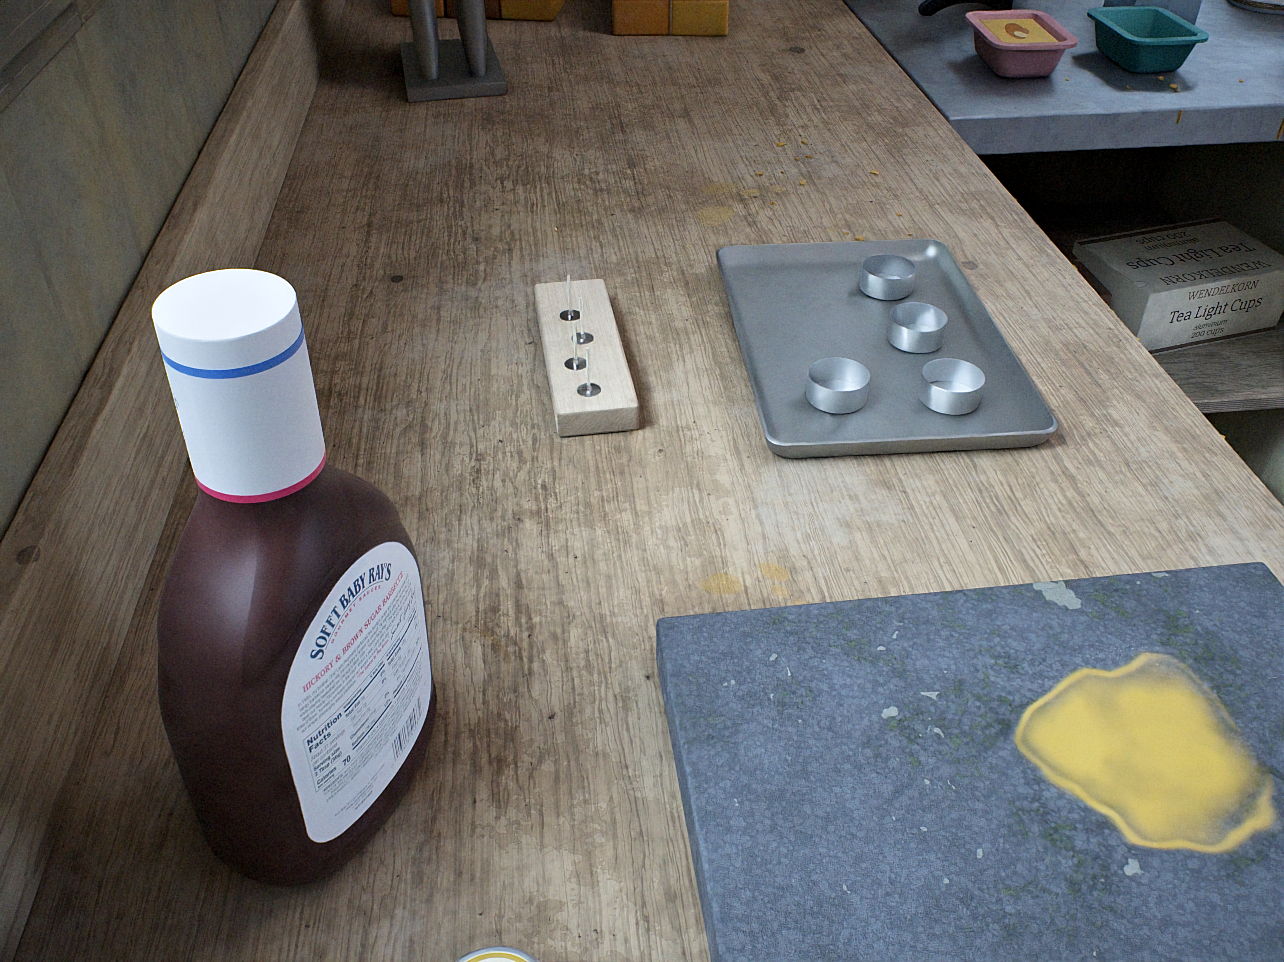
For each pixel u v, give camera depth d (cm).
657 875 43.9
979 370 68.8
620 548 59.0
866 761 44.6
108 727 49.7
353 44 125.1
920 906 39.7
